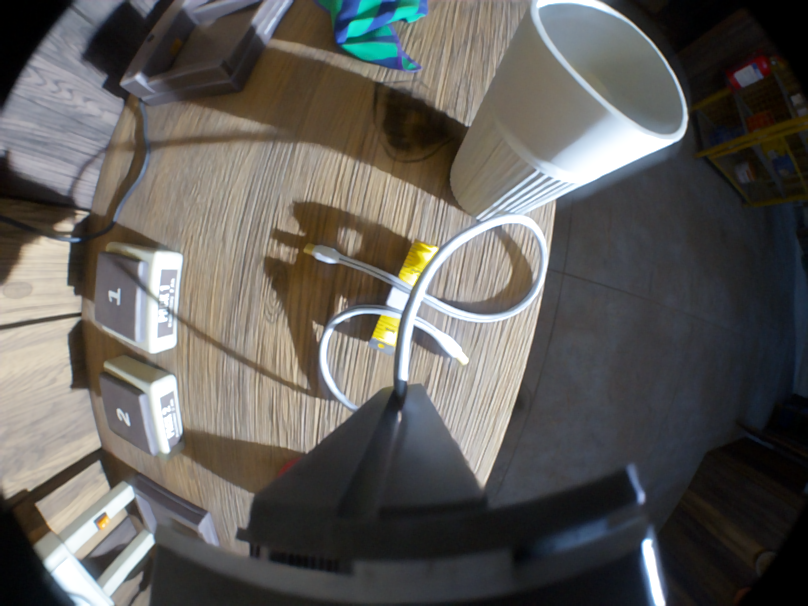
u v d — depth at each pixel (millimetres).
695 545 886
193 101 215
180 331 236
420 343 244
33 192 104
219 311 236
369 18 191
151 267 189
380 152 230
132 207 222
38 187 110
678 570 870
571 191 1107
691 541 957
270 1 168
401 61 208
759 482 612
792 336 1344
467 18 217
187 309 235
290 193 230
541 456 1208
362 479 56
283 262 235
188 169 223
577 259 1132
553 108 76
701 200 1131
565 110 73
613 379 1189
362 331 242
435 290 241
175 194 224
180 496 254
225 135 222
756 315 1235
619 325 1166
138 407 186
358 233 235
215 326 237
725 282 1185
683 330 1190
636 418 1221
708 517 936
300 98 222
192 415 244
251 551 56
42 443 116
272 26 199
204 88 196
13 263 92
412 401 103
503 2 214
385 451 86
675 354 1200
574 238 1124
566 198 1109
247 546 263
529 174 126
